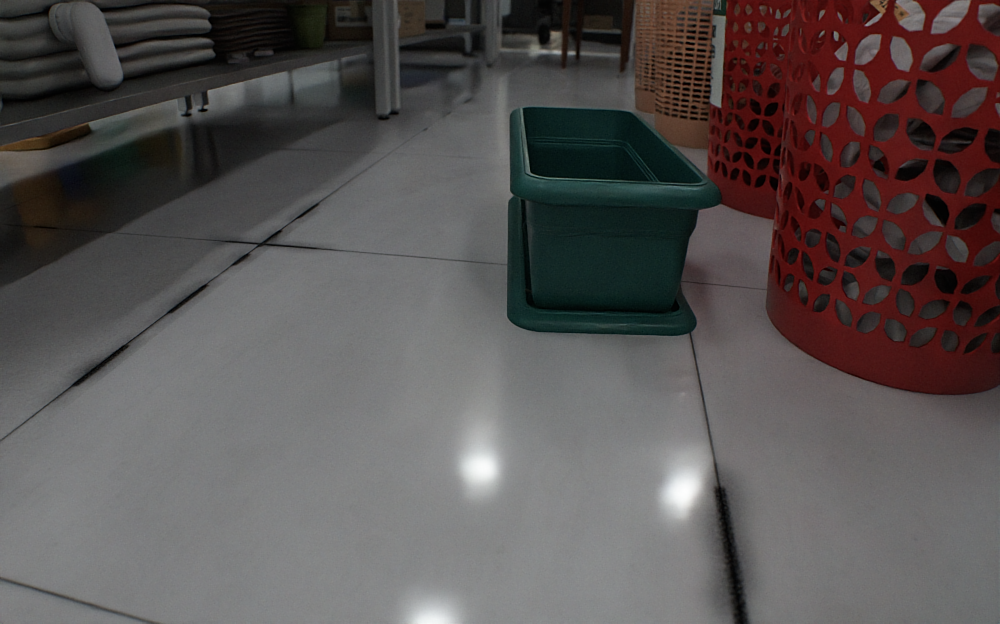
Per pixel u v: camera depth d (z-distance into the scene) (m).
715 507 0.449
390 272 0.827
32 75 0.815
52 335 0.659
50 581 0.370
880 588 0.376
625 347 0.661
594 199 0.617
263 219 1.016
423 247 0.909
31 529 0.408
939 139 0.472
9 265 0.837
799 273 0.635
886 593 0.373
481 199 1.123
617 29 6.472
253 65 1.183
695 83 1.537
